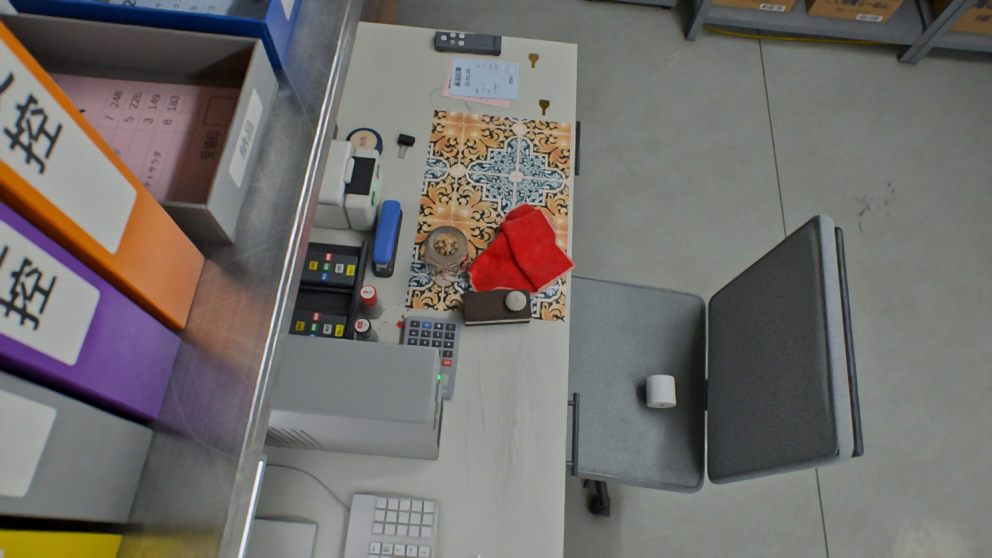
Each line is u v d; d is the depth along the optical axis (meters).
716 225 2.083
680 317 1.434
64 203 0.258
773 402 1.075
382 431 0.787
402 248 1.173
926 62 2.456
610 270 1.988
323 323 1.060
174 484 0.340
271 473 0.993
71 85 0.436
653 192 2.120
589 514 1.681
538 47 1.401
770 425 1.065
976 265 2.086
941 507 1.751
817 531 1.702
